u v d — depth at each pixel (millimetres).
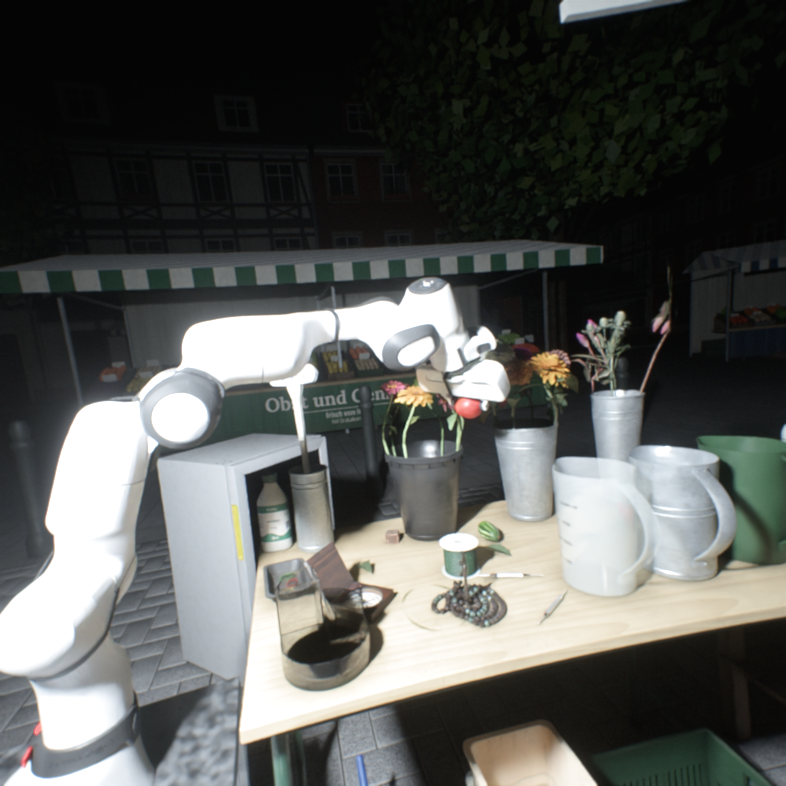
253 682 732
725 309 12224
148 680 1918
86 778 728
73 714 718
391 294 9085
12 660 627
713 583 901
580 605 853
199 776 814
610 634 772
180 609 1947
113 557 765
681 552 903
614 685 1675
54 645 639
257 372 753
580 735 1492
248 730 651
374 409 6675
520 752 1068
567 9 1354
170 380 674
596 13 1386
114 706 751
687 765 1226
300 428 1200
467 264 5809
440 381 1010
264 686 721
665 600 855
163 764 845
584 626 795
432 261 5707
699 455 963
